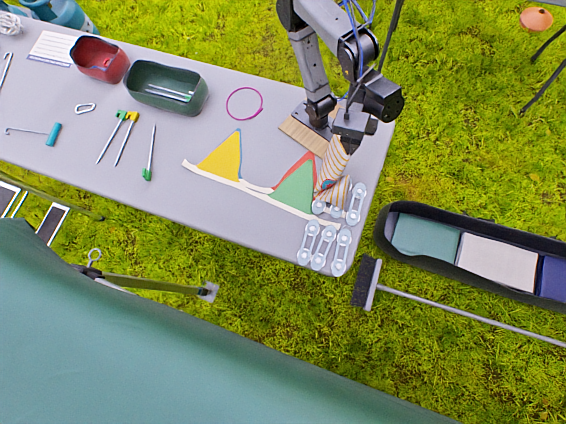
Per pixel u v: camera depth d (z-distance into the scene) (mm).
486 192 1701
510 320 1504
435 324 1532
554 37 1705
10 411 412
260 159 1045
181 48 2125
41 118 1161
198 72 1164
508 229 1560
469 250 1581
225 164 1049
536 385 1432
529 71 1867
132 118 1110
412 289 1590
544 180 1685
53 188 1913
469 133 1803
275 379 411
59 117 1156
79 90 1183
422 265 1500
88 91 1179
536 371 1447
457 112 1834
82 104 1156
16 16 1252
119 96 1161
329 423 383
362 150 1026
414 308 1573
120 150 1086
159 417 394
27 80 1216
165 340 423
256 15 2166
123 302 464
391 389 1480
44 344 423
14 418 409
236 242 978
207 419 387
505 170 1724
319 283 1642
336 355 1523
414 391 1464
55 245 1815
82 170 1086
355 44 590
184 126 1103
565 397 1420
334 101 927
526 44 1918
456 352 1492
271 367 428
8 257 475
